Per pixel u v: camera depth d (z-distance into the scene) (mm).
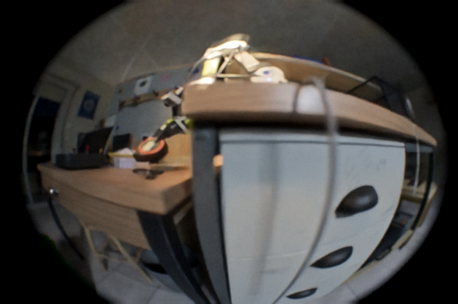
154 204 113
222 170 142
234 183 141
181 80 728
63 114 799
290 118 130
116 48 767
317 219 138
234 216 141
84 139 477
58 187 146
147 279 284
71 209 143
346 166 138
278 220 139
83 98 1135
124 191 114
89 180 117
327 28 563
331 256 126
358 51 751
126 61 1188
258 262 139
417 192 237
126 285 170
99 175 161
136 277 280
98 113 1633
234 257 140
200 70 726
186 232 713
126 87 743
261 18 676
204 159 134
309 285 132
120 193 115
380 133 147
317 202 138
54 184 148
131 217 136
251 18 693
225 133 142
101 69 1082
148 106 732
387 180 134
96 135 477
